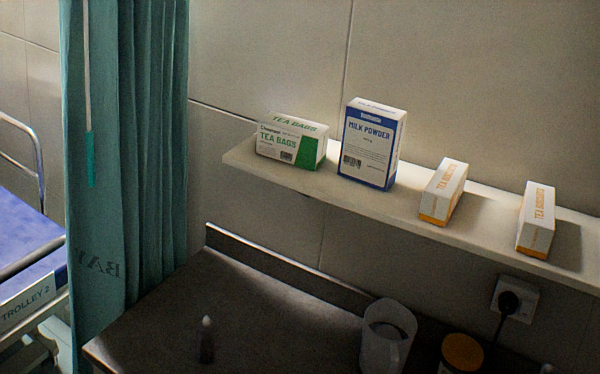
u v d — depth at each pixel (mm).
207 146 1441
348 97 1177
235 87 1353
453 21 1019
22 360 1674
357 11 1133
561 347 978
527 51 945
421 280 1139
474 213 927
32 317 1321
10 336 1258
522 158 977
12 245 1487
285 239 1343
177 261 1499
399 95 1108
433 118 1072
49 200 1963
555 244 832
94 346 1105
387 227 1170
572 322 960
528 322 982
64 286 1438
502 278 1013
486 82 999
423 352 1122
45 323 2089
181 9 1304
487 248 827
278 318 1225
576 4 884
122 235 1215
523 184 982
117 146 1164
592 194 909
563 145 929
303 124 1113
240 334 1171
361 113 1006
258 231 1390
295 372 1068
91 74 1143
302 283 1315
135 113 1177
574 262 786
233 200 1422
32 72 1868
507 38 963
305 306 1268
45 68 1816
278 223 1347
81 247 1265
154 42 1246
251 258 1400
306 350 1129
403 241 1151
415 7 1059
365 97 1153
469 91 1021
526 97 958
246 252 1407
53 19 1741
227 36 1341
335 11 1162
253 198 1380
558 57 914
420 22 1058
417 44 1068
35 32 1815
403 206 951
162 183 1357
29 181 2024
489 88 997
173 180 1447
